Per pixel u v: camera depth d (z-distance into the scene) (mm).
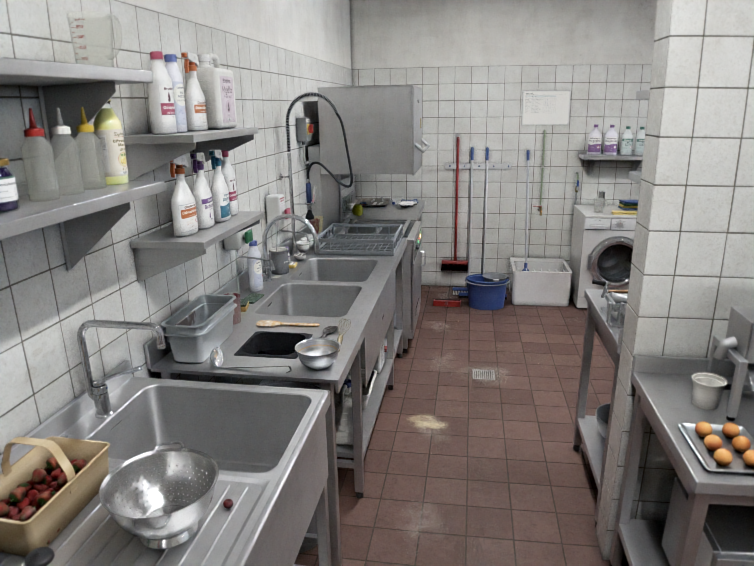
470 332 4644
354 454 2613
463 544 2382
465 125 5349
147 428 1846
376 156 3852
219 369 2013
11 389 1401
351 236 3988
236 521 1236
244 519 1242
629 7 4828
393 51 5260
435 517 2548
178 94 1896
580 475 2810
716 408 1731
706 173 1775
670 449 1593
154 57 1761
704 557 1628
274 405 1806
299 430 1579
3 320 1370
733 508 1742
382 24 5203
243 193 2873
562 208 5431
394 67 5301
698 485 1401
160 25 2029
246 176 2902
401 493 2717
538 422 3304
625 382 2074
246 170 2899
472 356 4199
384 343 3900
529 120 5234
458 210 5599
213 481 1225
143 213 1980
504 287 5108
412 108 3721
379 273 3140
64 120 1477
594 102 5103
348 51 5211
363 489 2681
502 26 5044
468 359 4155
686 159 1773
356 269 3472
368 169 3887
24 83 1316
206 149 2328
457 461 2955
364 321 2442
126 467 1231
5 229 1057
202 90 2086
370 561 2304
